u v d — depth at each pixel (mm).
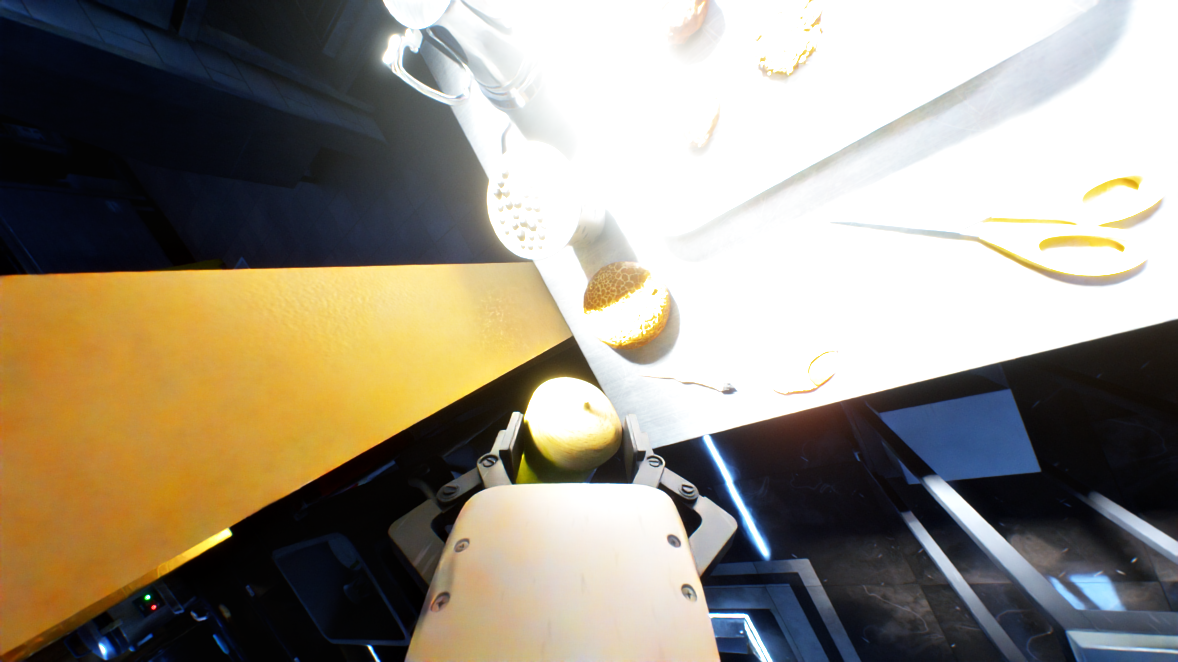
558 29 295
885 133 267
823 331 321
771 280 325
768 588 1546
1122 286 246
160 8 955
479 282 318
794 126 284
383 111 1571
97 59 896
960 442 850
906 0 243
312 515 1147
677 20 268
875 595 1370
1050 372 701
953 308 282
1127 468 990
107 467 116
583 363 1567
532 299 388
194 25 1017
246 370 154
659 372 397
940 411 845
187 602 1897
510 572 105
